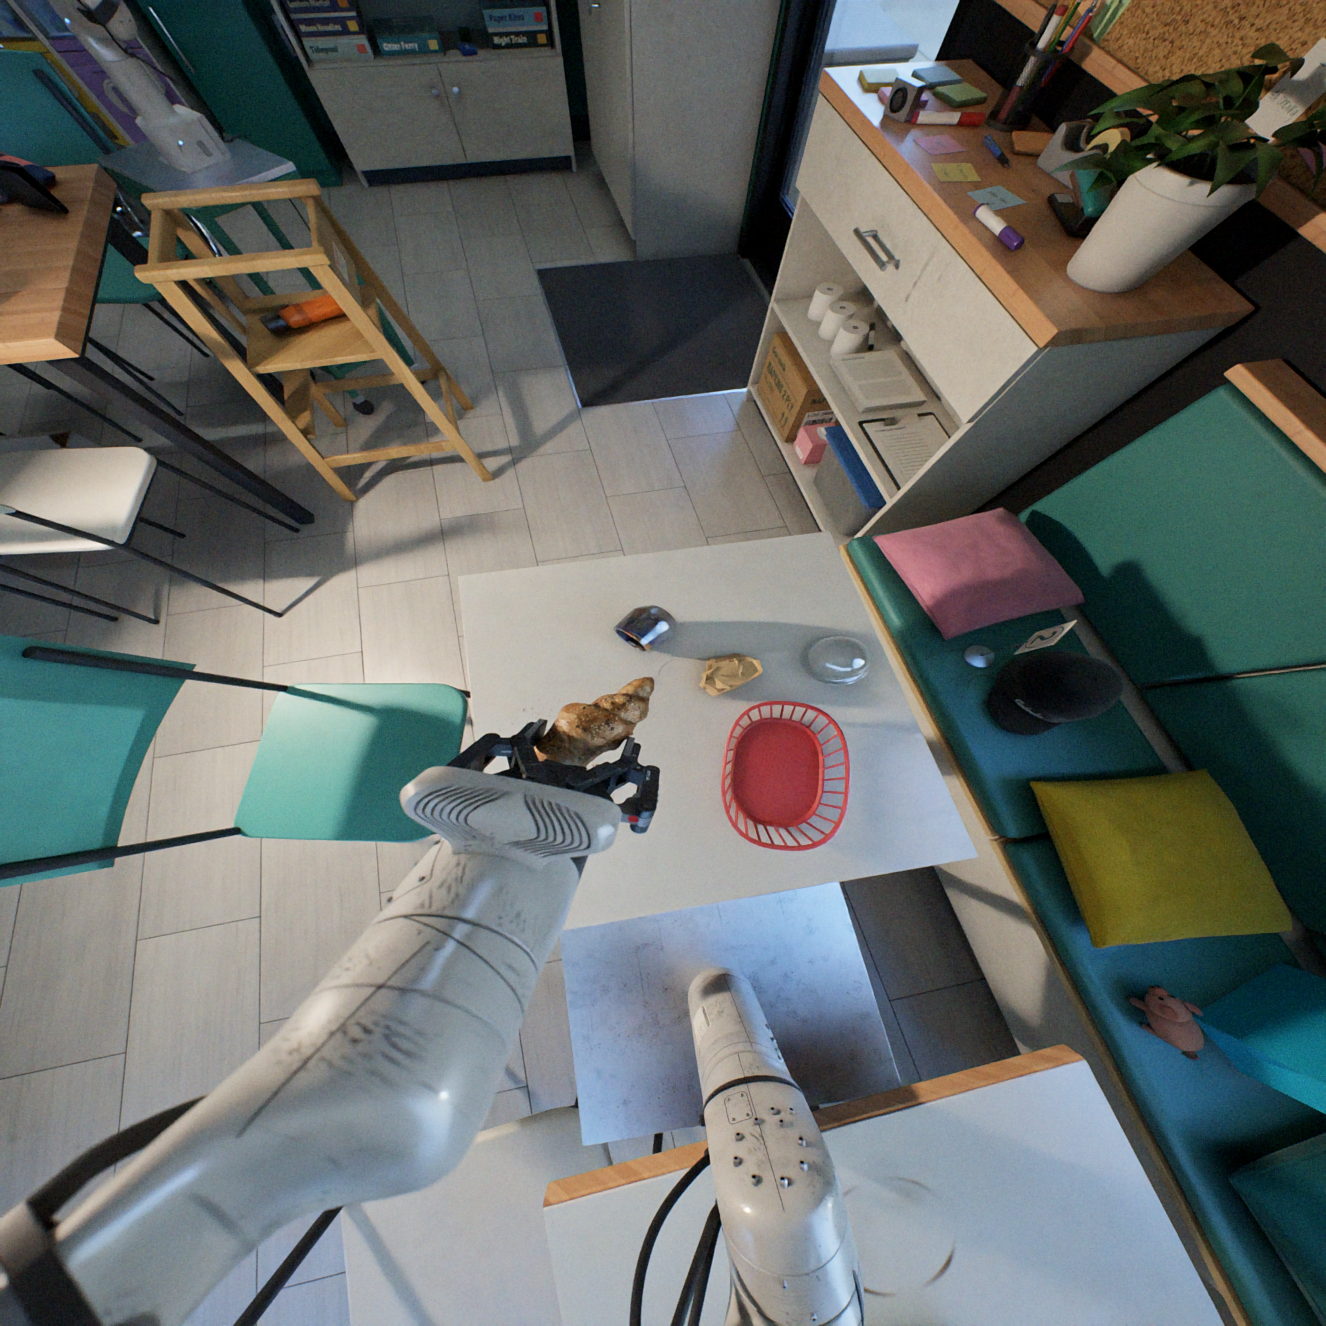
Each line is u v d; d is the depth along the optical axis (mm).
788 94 1570
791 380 1428
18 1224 82
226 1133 97
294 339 1135
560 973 1092
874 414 1211
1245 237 661
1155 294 670
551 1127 652
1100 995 715
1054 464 1010
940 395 1226
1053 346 666
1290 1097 671
